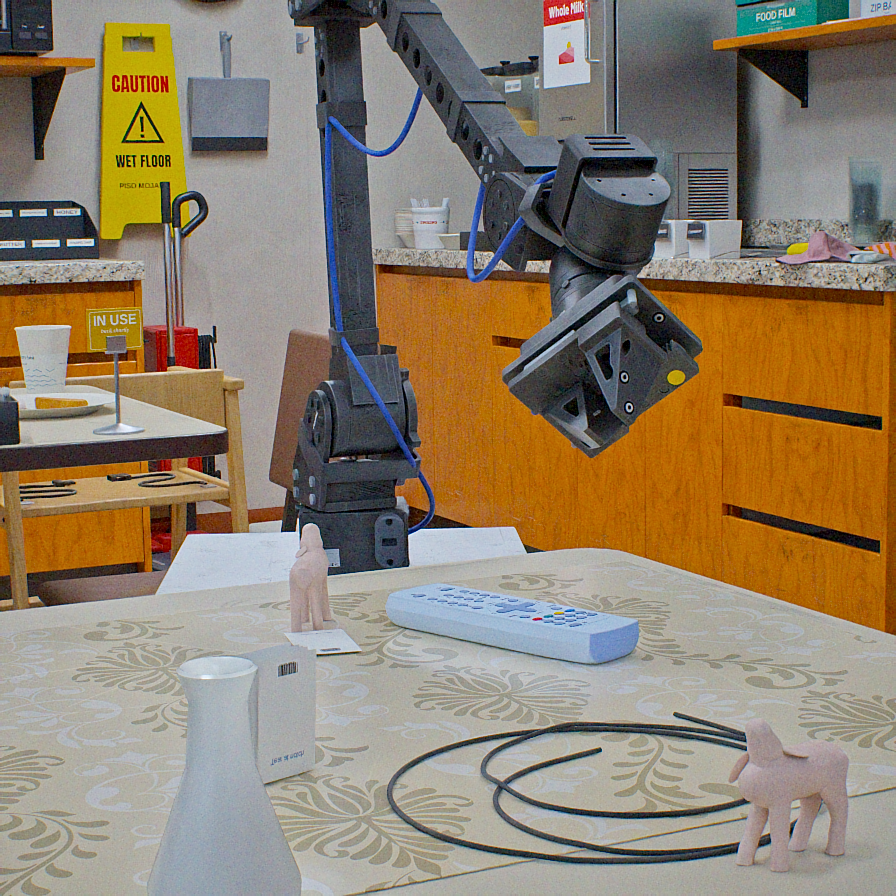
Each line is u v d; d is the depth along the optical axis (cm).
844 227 465.7
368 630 124.1
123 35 530.7
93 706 106.0
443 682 110.2
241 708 66.0
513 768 93.1
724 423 410.0
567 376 108.9
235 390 342.8
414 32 138.1
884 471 360.4
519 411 498.5
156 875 66.2
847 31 424.2
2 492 345.0
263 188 560.0
